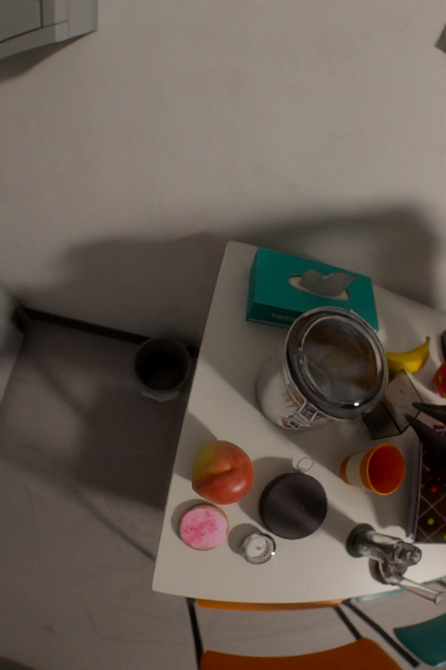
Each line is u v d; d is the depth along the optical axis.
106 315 0.999
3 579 0.679
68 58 0.210
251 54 0.222
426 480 0.320
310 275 0.426
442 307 0.593
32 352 1.092
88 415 1.049
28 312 1.089
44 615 0.661
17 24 0.088
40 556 0.781
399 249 0.479
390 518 0.385
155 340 0.980
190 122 0.333
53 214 0.539
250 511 0.364
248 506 0.366
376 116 0.264
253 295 0.433
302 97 0.270
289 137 0.335
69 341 1.144
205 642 0.755
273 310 0.434
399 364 0.461
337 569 0.342
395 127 0.269
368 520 0.380
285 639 0.795
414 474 0.417
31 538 0.802
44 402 1.028
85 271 0.749
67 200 0.499
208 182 0.439
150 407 1.109
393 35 0.143
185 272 0.694
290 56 0.216
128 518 0.930
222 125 0.334
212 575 0.319
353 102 0.257
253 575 0.327
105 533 0.887
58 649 0.591
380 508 0.390
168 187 0.459
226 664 0.311
